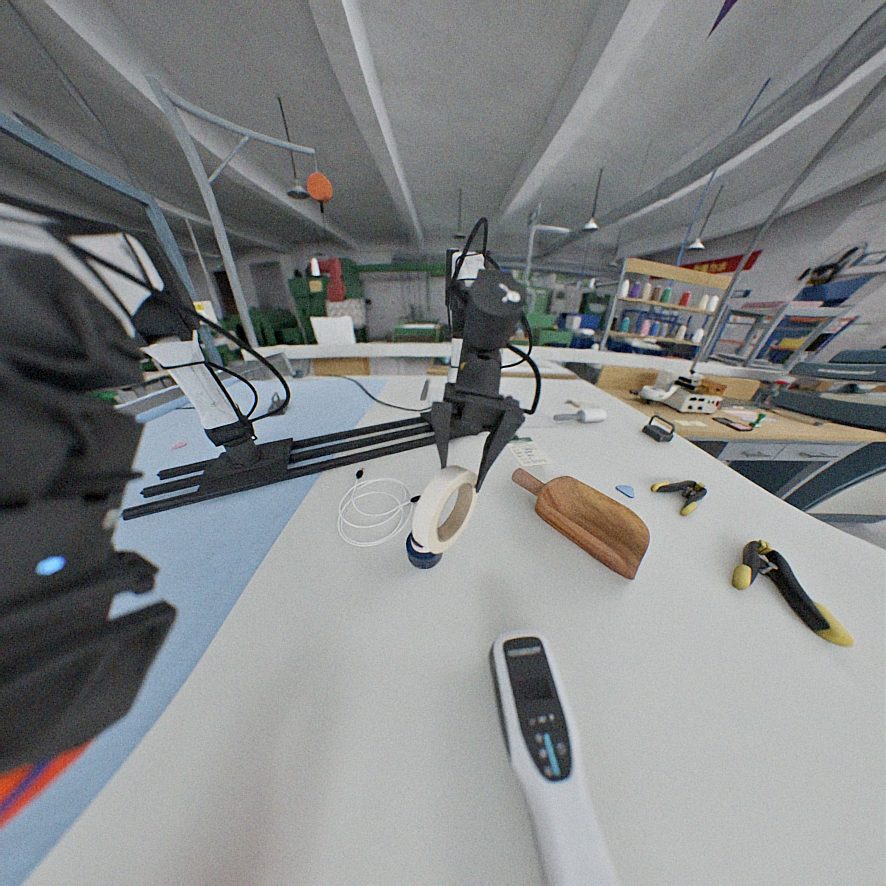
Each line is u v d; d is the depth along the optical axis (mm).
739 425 944
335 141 2992
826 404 1143
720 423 988
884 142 2851
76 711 103
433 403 217
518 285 204
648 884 135
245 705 195
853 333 4640
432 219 6416
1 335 89
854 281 5779
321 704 203
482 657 247
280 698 203
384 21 1763
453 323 287
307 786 158
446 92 2266
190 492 461
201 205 4368
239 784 158
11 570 88
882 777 177
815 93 1595
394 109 2484
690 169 2205
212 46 1993
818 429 976
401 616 285
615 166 3288
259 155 3152
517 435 701
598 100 1915
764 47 2025
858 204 3539
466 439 693
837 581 302
